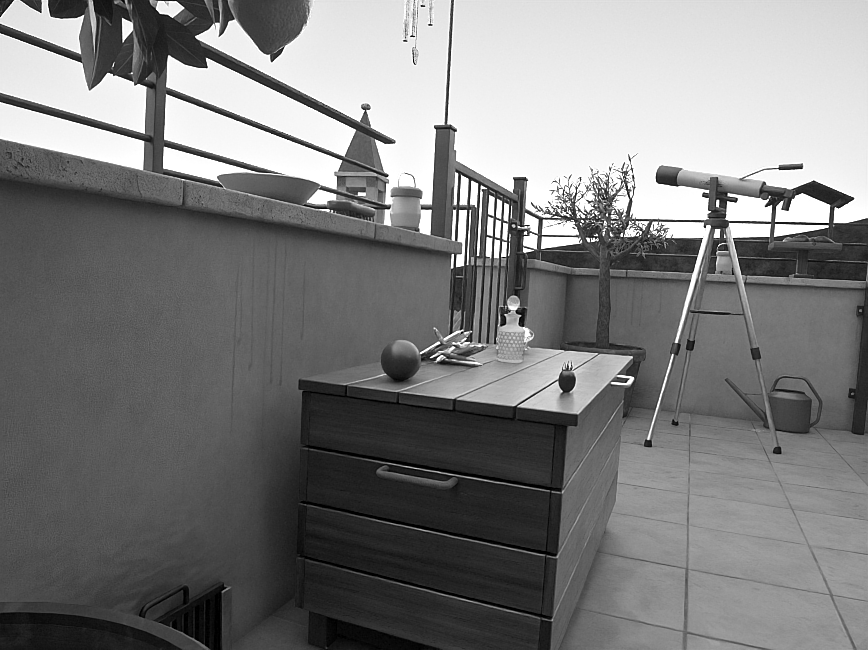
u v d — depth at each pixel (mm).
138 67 558
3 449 710
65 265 769
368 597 1063
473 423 979
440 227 2029
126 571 889
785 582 1474
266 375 1165
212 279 1014
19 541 735
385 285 1589
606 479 1495
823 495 2162
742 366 3488
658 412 2767
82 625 532
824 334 3325
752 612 1325
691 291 2802
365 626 1068
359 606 1071
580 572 1194
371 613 1062
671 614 1307
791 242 3312
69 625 532
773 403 3239
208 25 633
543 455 938
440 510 1006
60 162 721
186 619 990
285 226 1185
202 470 1024
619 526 1800
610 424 1478
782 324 3402
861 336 3219
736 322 3491
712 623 1275
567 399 1017
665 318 3634
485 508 977
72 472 798
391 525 1040
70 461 794
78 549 813
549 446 934
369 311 1520
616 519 1855
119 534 874
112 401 850
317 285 1301
